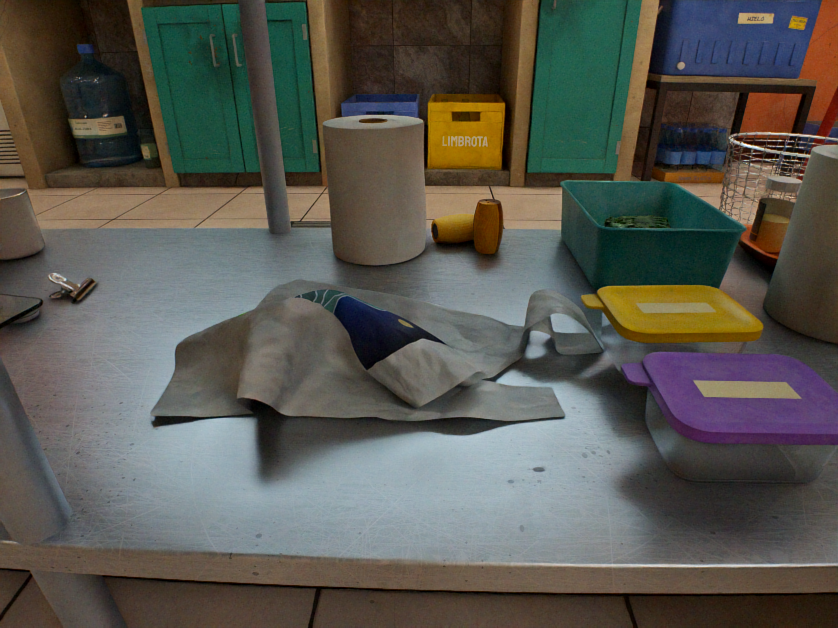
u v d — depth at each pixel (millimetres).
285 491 392
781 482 394
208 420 467
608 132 1958
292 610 535
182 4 1822
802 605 529
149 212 1825
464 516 371
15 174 2343
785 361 428
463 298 686
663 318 500
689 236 645
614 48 1823
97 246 876
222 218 1749
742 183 2170
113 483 398
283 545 349
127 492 390
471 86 2455
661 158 2183
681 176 2145
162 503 381
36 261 818
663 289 555
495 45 2368
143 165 2263
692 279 677
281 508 378
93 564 353
